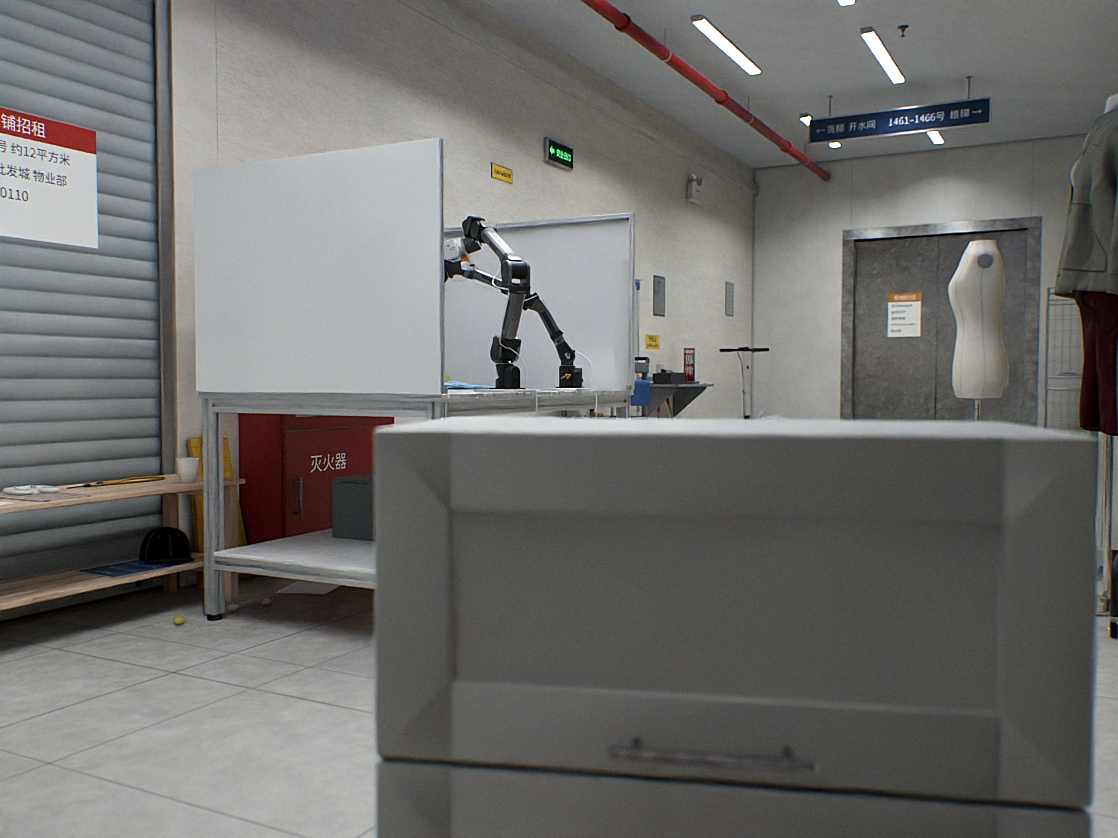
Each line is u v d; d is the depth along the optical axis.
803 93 7.583
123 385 3.720
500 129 5.925
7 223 3.313
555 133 6.525
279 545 3.476
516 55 5.973
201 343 3.316
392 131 5.021
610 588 1.092
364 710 2.456
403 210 2.919
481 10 5.718
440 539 1.116
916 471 1.026
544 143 6.392
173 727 2.338
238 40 4.117
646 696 1.083
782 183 10.130
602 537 1.091
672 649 1.083
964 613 1.029
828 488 1.042
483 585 1.116
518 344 3.369
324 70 4.574
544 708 1.103
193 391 3.946
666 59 6.174
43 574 3.462
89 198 3.578
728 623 1.071
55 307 3.472
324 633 3.196
